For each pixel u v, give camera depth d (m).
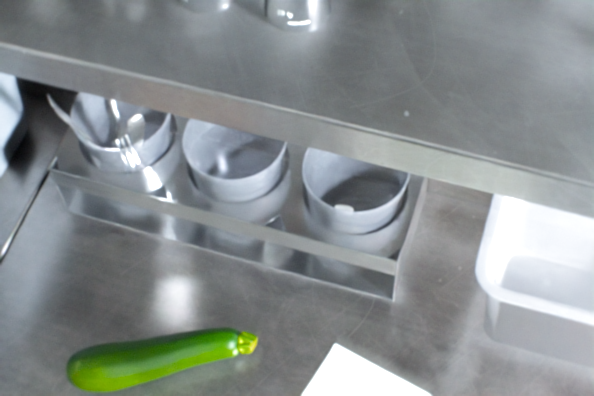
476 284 1.056
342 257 1.001
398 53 0.611
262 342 1.027
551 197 0.574
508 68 0.602
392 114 0.585
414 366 1.006
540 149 0.567
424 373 1.001
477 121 0.580
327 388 0.995
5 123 1.117
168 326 1.041
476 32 0.619
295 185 1.027
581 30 0.618
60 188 1.088
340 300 1.051
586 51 0.608
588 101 0.586
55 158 1.057
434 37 0.618
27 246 1.102
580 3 0.631
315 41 0.619
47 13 0.642
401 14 0.629
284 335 1.031
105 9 0.642
